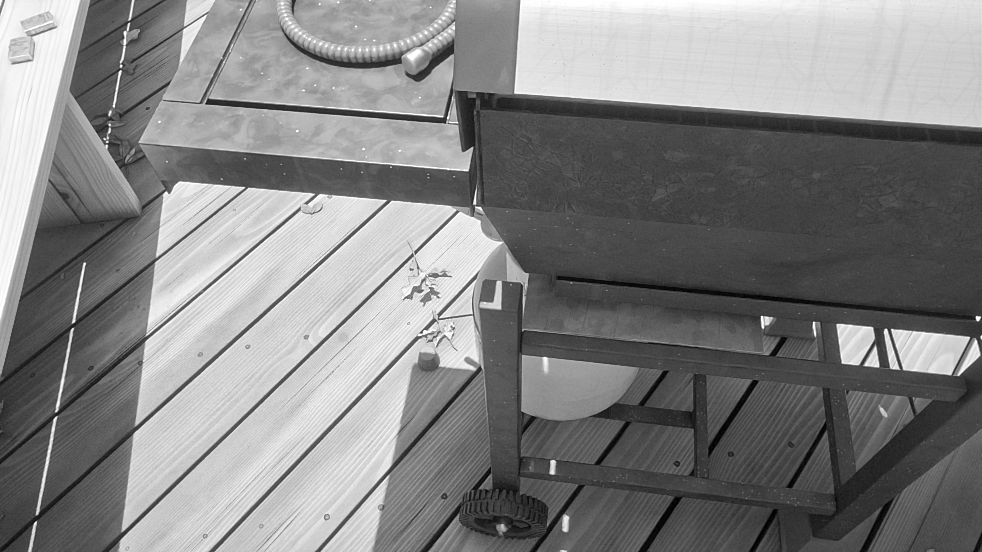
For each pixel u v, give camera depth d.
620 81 0.574
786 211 0.674
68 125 1.647
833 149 0.607
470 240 1.847
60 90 1.544
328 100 0.810
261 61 0.847
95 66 2.234
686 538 1.442
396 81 0.824
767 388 1.610
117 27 2.334
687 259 0.794
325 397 1.622
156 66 2.229
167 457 1.556
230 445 1.567
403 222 1.883
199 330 1.724
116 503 1.505
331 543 1.452
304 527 1.470
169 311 1.753
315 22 0.883
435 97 0.809
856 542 1.430
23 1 1.695
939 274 0.749
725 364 0.910
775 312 0.885
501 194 0.707
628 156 0.643
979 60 0.539
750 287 0.853
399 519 1.475
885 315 0.861
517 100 0.824
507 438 1.159
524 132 0.636
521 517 1.328
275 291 1.778
